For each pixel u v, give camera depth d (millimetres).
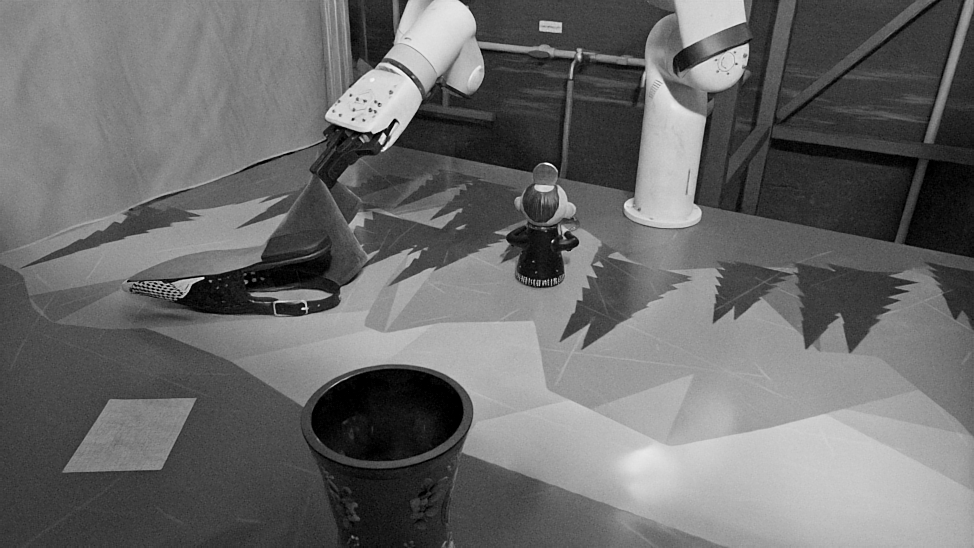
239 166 1388
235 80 1336
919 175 2333
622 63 2643
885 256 1092
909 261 1078
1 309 909
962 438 717
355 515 461
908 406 762
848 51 2354
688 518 616
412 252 1077
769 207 2659
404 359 823
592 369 812
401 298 951
